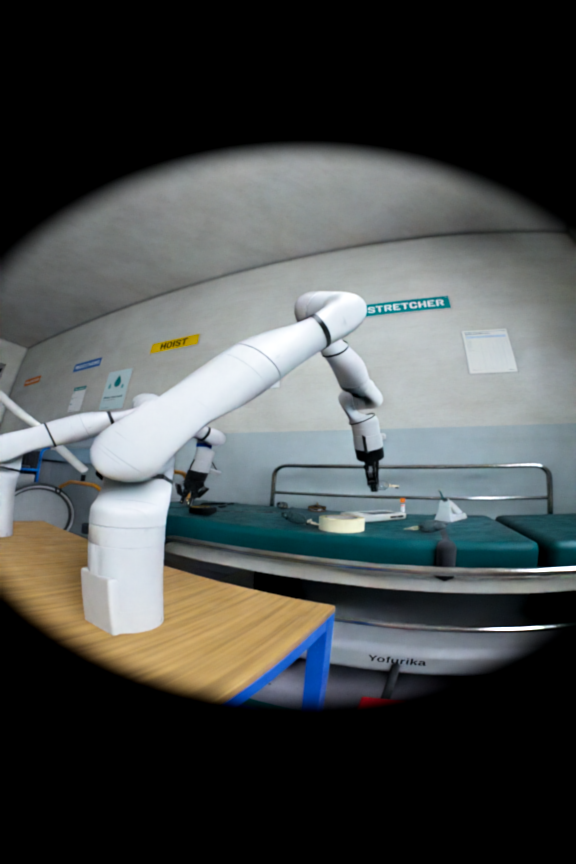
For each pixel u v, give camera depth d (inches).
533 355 47.63
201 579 19.70
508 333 50.28
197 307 83.15
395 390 55.20
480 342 51.67
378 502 50.51
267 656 9.87
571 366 44.57
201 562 58.84
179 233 63.70
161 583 12.78
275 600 16.69
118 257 71.10
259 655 9.91
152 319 89.94
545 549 19.46
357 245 68.77
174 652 9.37
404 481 50.03
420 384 53.83
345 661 21.84
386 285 62.61
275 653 10.17
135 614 10.87
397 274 62.50
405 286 60.85
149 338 87.02
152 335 86.93
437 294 57.63
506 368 48.76
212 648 10.17
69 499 72.74
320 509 44.42
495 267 54.50
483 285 54.48
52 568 16.84
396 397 54.75
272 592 33.13
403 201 51.56
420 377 54.19
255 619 13.71
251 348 15.40
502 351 49.75
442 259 59.59
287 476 57.80
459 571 19.00
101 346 97.20
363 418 29.59
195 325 80.69
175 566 60.60
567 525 25.00
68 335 112.62
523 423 45.57
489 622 24.35
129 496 13.66
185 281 85.85
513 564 19.27
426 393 52.98
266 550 24.95
